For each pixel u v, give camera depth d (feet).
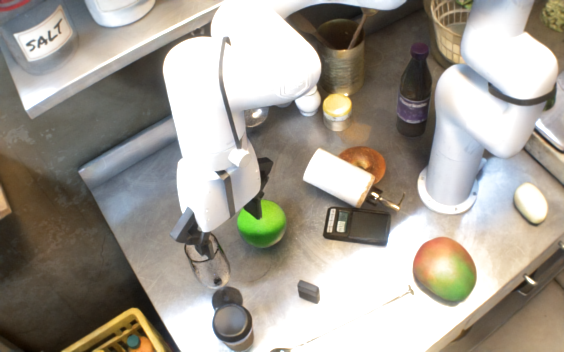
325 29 3.979
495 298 3.442
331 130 3.964
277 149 3.918
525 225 3.368
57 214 3.934
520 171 3.600
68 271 4.443
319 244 3.467
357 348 3.065
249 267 3.429
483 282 3.193
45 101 2.323
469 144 2.997
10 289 4.157
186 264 3.484
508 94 2.473
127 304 5.303
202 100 1.744
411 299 3.193
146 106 3.750
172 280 3.430
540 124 3.425
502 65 2.419
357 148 3.733
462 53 2.638
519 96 2.405
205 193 2.084
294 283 3.337
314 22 4.119
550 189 3.492
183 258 3.511
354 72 3.968
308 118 4.048
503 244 3.315
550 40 4.284
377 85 4.164
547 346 5.530
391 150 3.811
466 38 2.564
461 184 3.275
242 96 1.783
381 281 3.281
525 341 5.606
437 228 3.436
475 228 3.403
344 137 3.916
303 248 3.464
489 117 2.646
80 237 4.253
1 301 4.185
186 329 3.237
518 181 3.558
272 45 1.754
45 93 2.326
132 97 3.623
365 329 3.124
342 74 3.962
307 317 3.205
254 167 2.237
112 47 2.441
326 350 3.079
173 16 2.514
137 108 3.715
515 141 2.614
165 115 3.913
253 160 2.206
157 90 3.710
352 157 3.707
